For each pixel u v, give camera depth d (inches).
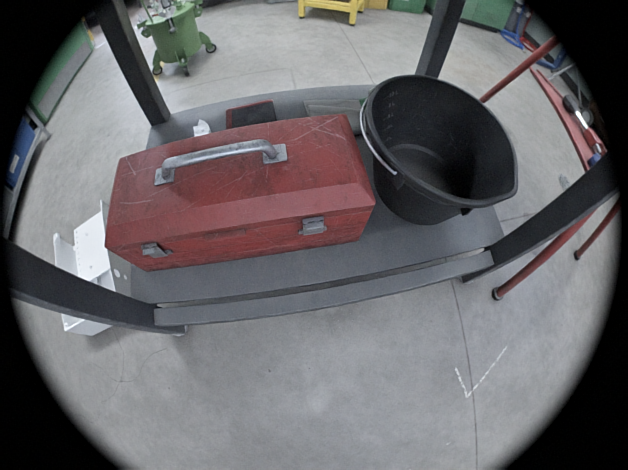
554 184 37.53
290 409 25.09
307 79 44.49
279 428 24.09
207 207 16.30
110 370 25.11
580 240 32.95
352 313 29.47
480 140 22.08
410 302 29.89
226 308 21.91
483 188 21.26
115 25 15.48
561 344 26.07
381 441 23.30
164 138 28.63
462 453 21.49
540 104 47.87
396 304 29.83
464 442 22.18
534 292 29.75
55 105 46.73
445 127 24.65
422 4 58.33
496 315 28.83
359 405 25.28
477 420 23.32
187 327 28.20
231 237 17.34
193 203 16.29
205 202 16.32
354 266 23.02
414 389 25.80
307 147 17.98
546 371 24.73
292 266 22.97
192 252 19.79
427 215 21.23
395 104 23.04
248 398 25.44
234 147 16.26
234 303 22.10
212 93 43.31
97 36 66.75
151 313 21.02
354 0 47.10
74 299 11.35
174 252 19.19
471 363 26.60
